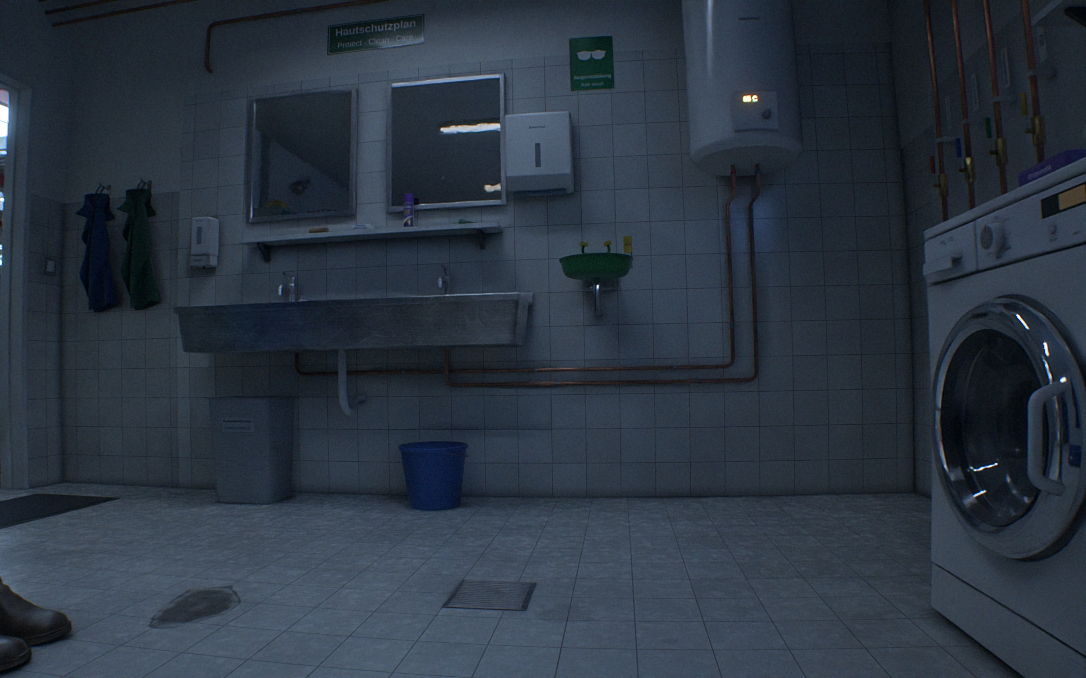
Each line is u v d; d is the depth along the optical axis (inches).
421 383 116.78
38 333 122.08
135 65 127.01
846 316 107.30
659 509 100.76
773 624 53.02
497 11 116.80
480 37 117.11
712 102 95.44
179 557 74.79
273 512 101.26
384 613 57.96
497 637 52.47
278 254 121.06
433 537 86.01
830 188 108.05
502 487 114.46
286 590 63.91
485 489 114.85
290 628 53.96
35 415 120.89
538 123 109.76
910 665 43.67
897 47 104.92
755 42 92.55
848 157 107.71
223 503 107.94
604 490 112.11
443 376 116.27
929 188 97.15
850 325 107.18
